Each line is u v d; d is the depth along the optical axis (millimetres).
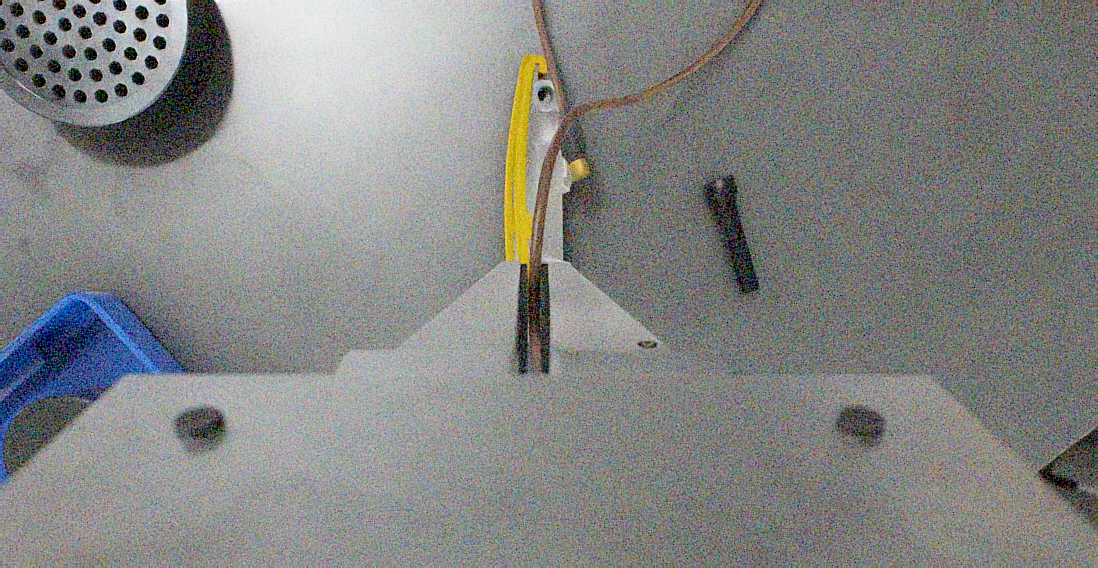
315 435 88
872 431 88
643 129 282
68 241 281
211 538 71
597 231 288
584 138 260
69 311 272
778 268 293
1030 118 287
